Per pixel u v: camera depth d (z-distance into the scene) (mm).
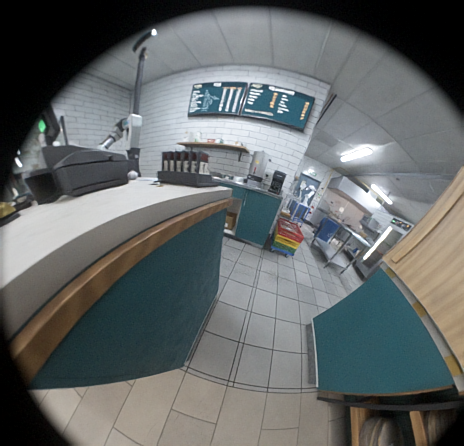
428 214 179
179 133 1068
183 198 183
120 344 97
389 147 704
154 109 673
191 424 241
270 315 987
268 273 1431
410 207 1591
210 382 472
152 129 942
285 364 666
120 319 103
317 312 1139
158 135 1046
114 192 138
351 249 3159
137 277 133
